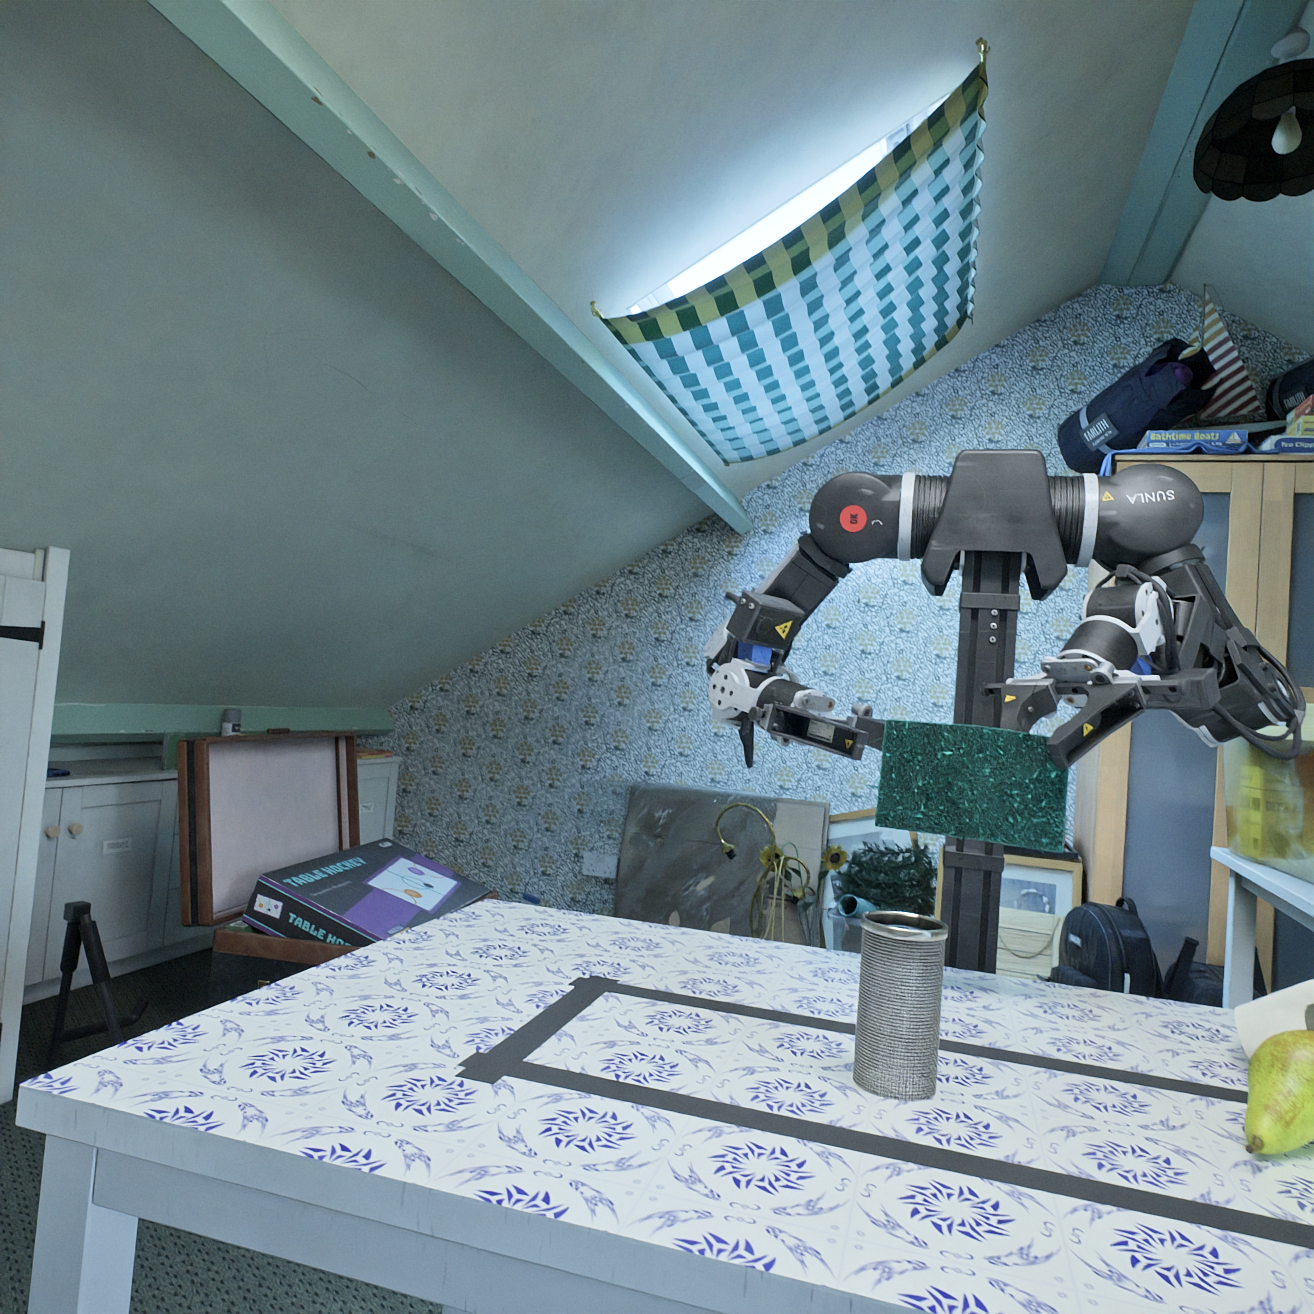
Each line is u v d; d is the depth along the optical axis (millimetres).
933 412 3641
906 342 2907
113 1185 484
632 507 3376
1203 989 2497
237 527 2270
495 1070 557
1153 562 1000
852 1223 421
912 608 3616
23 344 1487
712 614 3839
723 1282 385
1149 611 828
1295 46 2196
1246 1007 682
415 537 2775
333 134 1231
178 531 2168
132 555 2170
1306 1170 509
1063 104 2265
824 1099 553
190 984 2778
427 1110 499
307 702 3661
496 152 1579
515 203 1709
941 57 1893
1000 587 1054
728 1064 595
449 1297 428
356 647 3367
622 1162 460
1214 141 2337
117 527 2044
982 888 1047
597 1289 410
